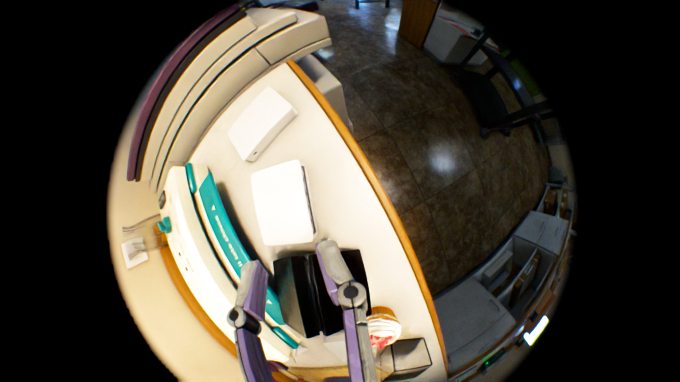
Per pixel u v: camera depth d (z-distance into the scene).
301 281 0.125
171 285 0.186
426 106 0.878
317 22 0.090
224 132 0.175
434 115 0.884
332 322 0.116
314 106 0.157
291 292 0.126
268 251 0.195
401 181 1.010
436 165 0.956
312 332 0.108
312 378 0.261
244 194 0.186
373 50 0.808
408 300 0.184
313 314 0.117
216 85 0.120
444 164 0.945
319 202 0.176
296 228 0.160
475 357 0.276
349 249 0.181
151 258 0.144
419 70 0.802
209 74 0.087
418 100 0.878
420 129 0.925
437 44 0.482
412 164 0.980
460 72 0.574
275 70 0.150
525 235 0.639
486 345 0.281
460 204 0.974
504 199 0.884
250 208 0.188
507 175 0.837
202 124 0.174
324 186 0.172
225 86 0.138
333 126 0.160
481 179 0.908
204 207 0.150
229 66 0.106
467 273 1.049
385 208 0.168
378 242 0.175
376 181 0.164
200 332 0.187
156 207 0.215
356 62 0.863
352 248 0.180
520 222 0.851
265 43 0.098
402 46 0.746
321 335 0.216
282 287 0.145
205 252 0.133
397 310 0.189
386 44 0.766
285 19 0.061
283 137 0.168
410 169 0.988
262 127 0.146
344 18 0.674
